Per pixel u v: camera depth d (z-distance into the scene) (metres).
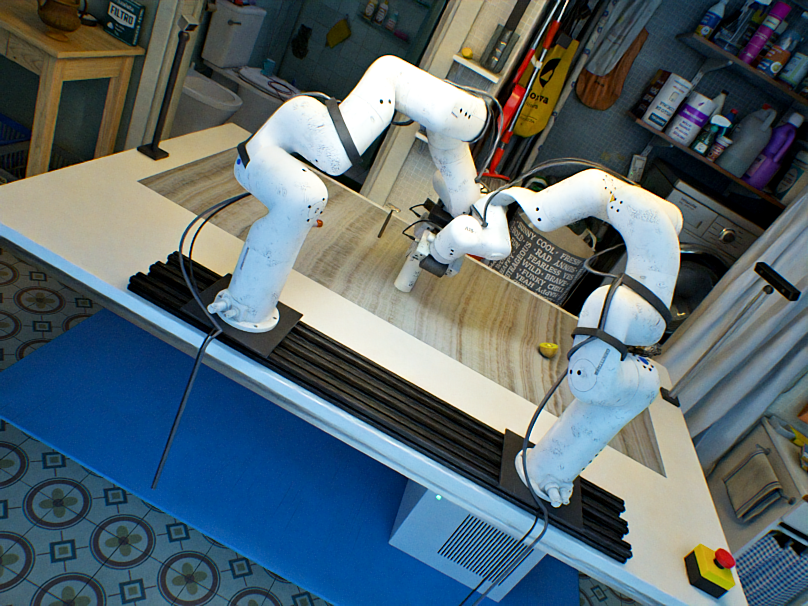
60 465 1.559
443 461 1.065
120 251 1.137
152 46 2.126
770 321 1.979
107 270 1.074
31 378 1.464
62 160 2.442
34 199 1.141
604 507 1.179
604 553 1.075
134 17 2.047
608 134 2.849
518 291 1.940
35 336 1.865
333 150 0.955
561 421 1.050
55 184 1.215
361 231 1.743
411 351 1.337
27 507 1.429
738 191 2.691
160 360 1.724
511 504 1.072
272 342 1.071
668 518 1.271
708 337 2.113
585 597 2.063
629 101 2.765
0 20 1.755
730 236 2.303
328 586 1.389
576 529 1.047
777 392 2.109
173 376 1.698
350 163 0.988
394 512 1.672
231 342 1.056
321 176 1.953
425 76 1.017
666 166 2.548
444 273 1.368
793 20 2.474
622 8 2.579
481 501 1.070
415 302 1.537
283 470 1.609
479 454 1.115
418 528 1.524
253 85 3.781
